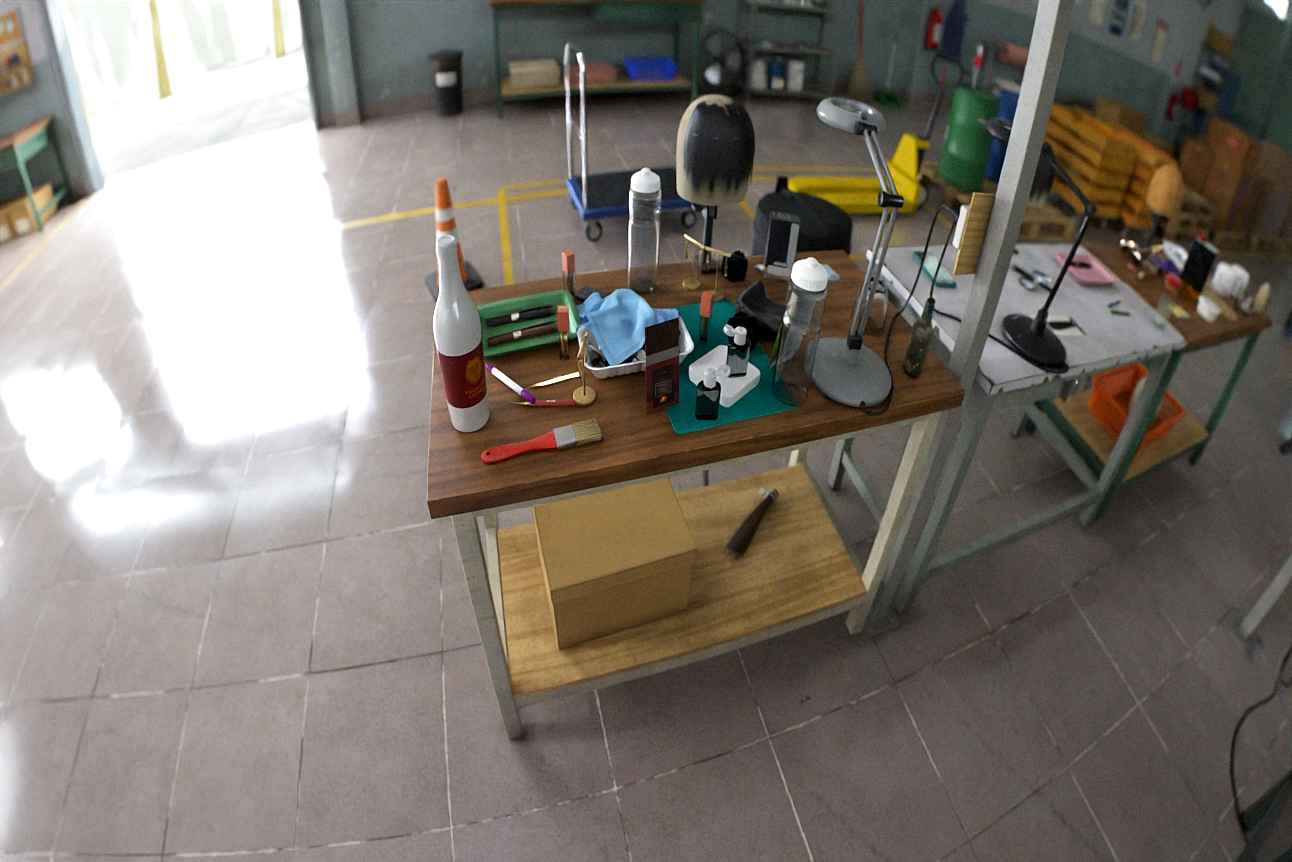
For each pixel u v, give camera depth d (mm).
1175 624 1626
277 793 1175
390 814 1202
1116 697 1456
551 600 1249
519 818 1242
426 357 2420
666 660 1379
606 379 1115
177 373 2255
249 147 4593
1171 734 1346
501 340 1164
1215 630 1593
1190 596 1707
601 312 1149
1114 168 4004
